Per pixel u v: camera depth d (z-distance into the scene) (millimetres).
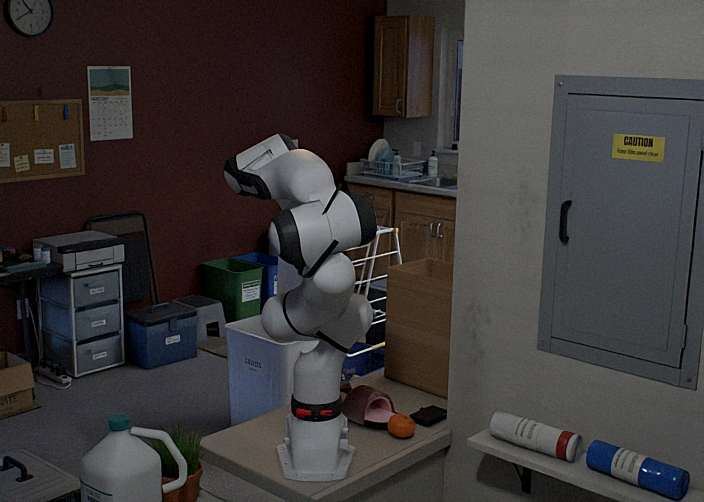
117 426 1873
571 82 1900
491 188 2077
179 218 5979
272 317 1990
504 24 1992
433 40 6960
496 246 2091
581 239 1930
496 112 2039
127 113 5543
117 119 5495
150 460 1893
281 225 1730
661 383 1865
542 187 1987
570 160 1922
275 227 1741
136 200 5699
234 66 6133
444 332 2433
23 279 4536
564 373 2017
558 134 1938
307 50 6633
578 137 1900
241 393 4310
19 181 5083
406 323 2529
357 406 2269
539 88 1957
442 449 2273
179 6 5718
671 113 1760
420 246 6570
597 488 1855
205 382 5083
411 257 6643
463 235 2150
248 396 4279
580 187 1913
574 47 1888
